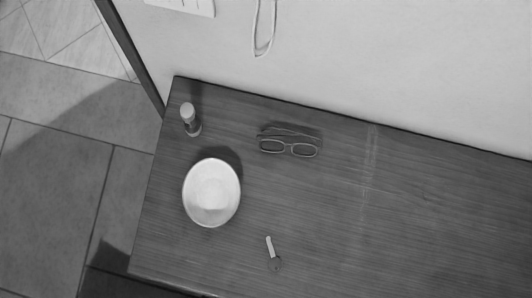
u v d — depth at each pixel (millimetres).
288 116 829
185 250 763
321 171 802
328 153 811
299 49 649
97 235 1570
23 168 1632
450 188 796
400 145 817
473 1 454
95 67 1743
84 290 1519
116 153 1651
